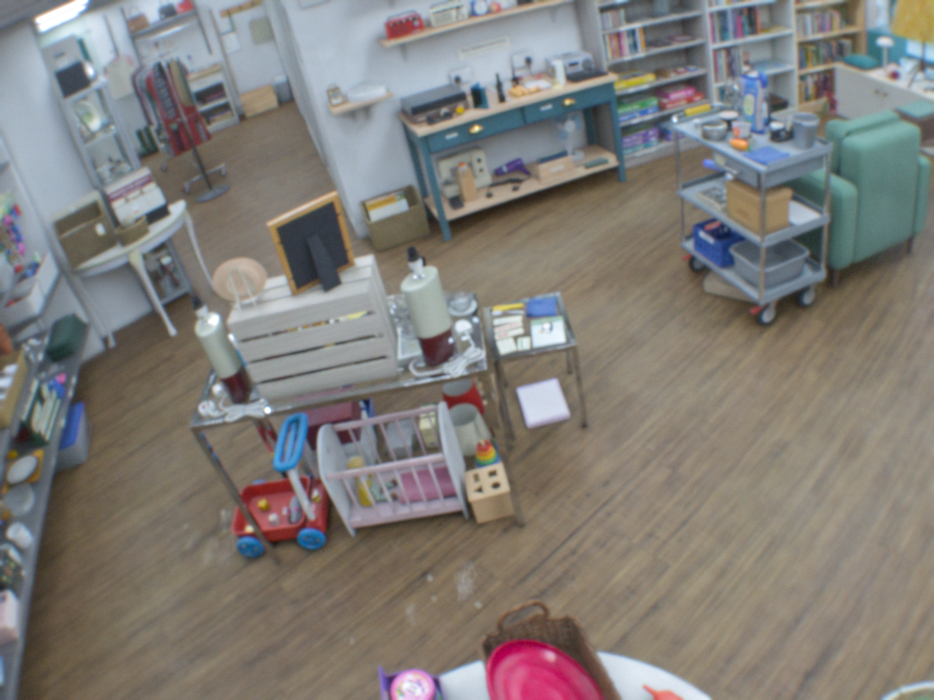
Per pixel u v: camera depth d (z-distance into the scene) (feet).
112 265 13.126
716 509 7.925
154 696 7.188
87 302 14.632
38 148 12.635
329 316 6.714
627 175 15.958
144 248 13.351
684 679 6.277
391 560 8.395
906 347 9.262
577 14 14.820
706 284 11.447
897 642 5.827
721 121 9.812
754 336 10.324
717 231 11.495
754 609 6.707
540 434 9.670
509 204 15.926
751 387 9.450
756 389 9.393
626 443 9.163
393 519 8.661
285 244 6.412
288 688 7.099
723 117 9.967
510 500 8.451
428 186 16.038
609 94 14.381
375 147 15.141
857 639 6.023
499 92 13.716
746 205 9.587
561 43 15.167
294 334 6.814
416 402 10.824
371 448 9.836
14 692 6.306
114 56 27.329
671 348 10.547
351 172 15.265
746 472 8.259
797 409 8.885
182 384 12.714
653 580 7.353
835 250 10.249
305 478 9.362
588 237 13.902
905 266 10.851
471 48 14.600
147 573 8.904
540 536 8.231
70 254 12.832
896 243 10.630
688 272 12.136
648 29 15.470
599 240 13.712
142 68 22.705
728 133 9.923
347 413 9.192
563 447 9.368
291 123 26.767
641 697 3.978
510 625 4.155
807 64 16.530
